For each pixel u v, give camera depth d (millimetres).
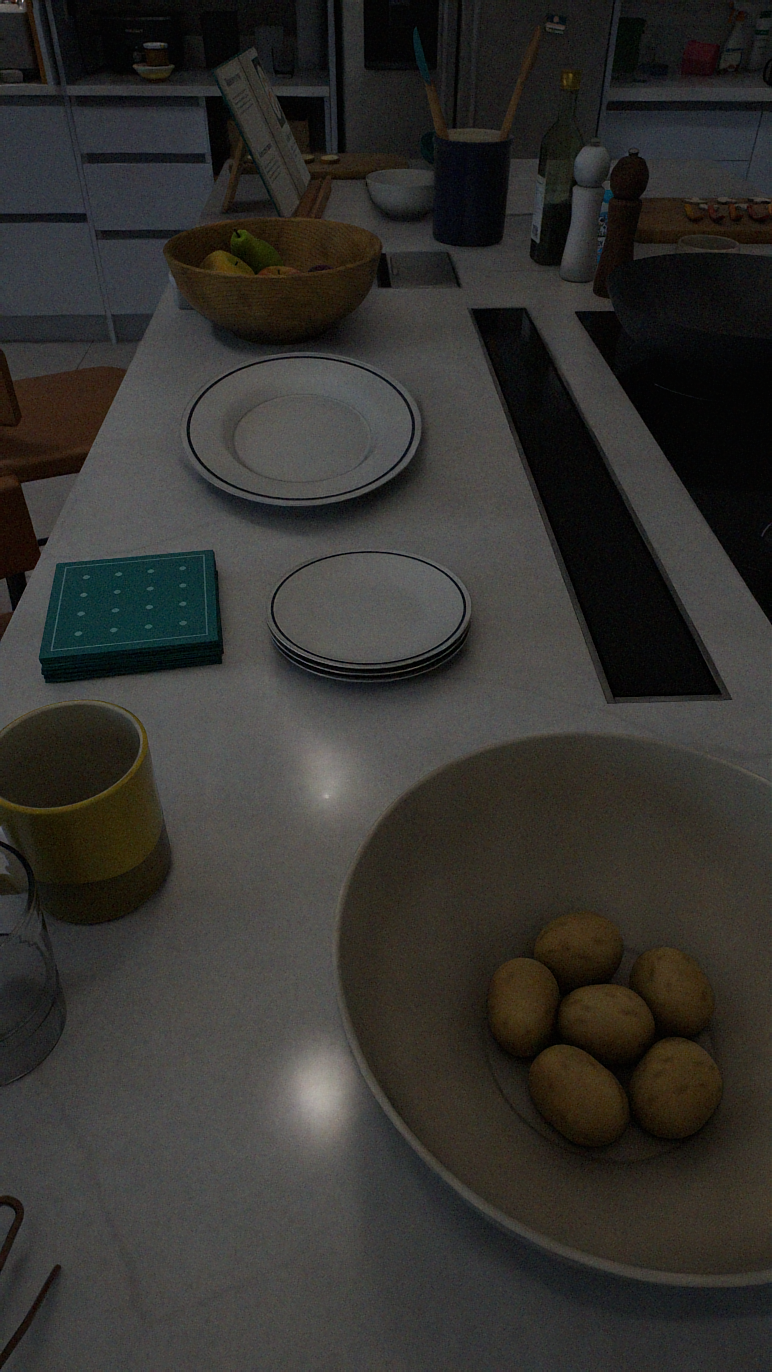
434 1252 364
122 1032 435
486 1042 424
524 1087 408
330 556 716
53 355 3620
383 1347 339
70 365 3538
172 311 1255
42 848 435
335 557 716
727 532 796
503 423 978
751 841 448
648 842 475
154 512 823
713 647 674
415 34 1379
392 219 1664
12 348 3676
